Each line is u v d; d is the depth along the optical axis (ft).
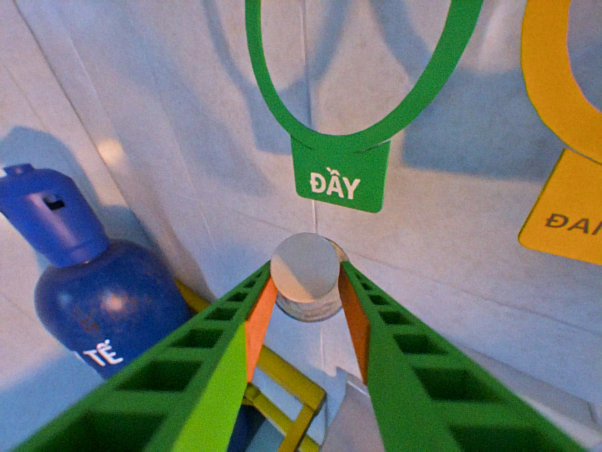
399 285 0.705
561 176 0.296
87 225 1.338
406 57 0.430
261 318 0.229
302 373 1.611
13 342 1.876
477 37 0.365
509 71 0.363
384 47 0.443
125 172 1.821
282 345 1.581
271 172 0.805
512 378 0.587
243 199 0.994
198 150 1.020
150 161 1.407
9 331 1.842
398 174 0.544
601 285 0.421
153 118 1.124
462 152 0.449
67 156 1.854
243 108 0.738
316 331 1.180
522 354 0.575
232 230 1.198
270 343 1.715
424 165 0.501
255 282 0.265
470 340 0.648
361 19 0.443
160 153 1.267
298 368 1.611
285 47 0.559
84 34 1.132
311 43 0.519
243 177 0.917
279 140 0.713
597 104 0.328
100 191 2.083
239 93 0.718
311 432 2.289
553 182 0.304
